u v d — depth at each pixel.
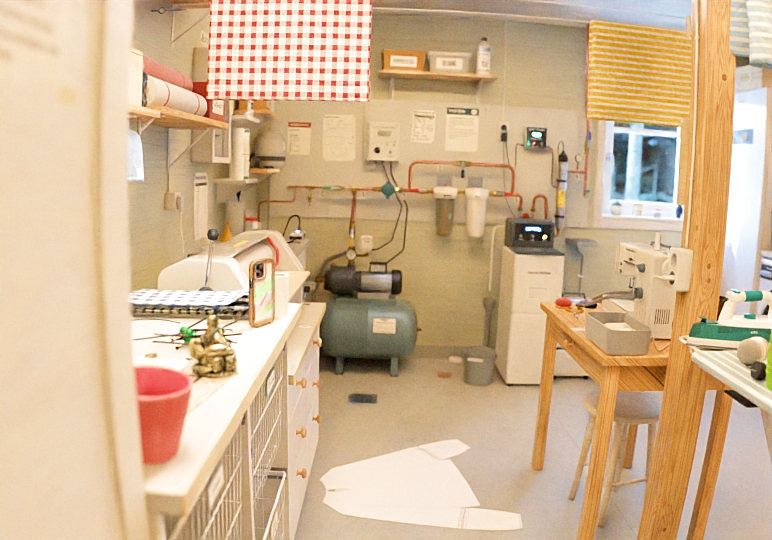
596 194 3.986
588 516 1.871
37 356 0.438
